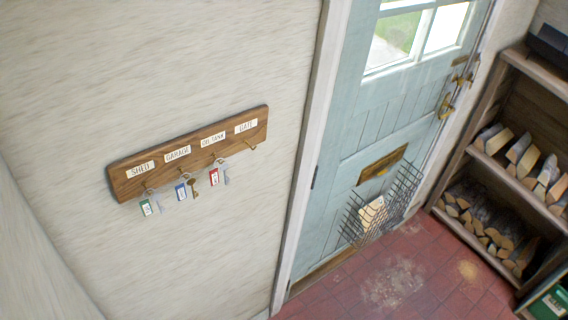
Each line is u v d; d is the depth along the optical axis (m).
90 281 0.807
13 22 0.396
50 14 0.426
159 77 0.610
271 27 0.697
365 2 0.823
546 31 1.622
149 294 1.007
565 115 1.737
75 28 0.463
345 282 2.007
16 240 0.379
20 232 0.418
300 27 0.744
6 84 0.437
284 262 1.429
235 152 0.834
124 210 0.746
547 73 1.505
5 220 0.365
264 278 1.464
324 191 1.307
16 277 0.311
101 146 0.615
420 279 2.051
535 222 2.108
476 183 2.340
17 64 0.433
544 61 1.605
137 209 0.770
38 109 0.495
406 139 1.510
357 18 0.842
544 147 1.911
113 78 0.553
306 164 1.061
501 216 2.173
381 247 2.196
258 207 1.083
